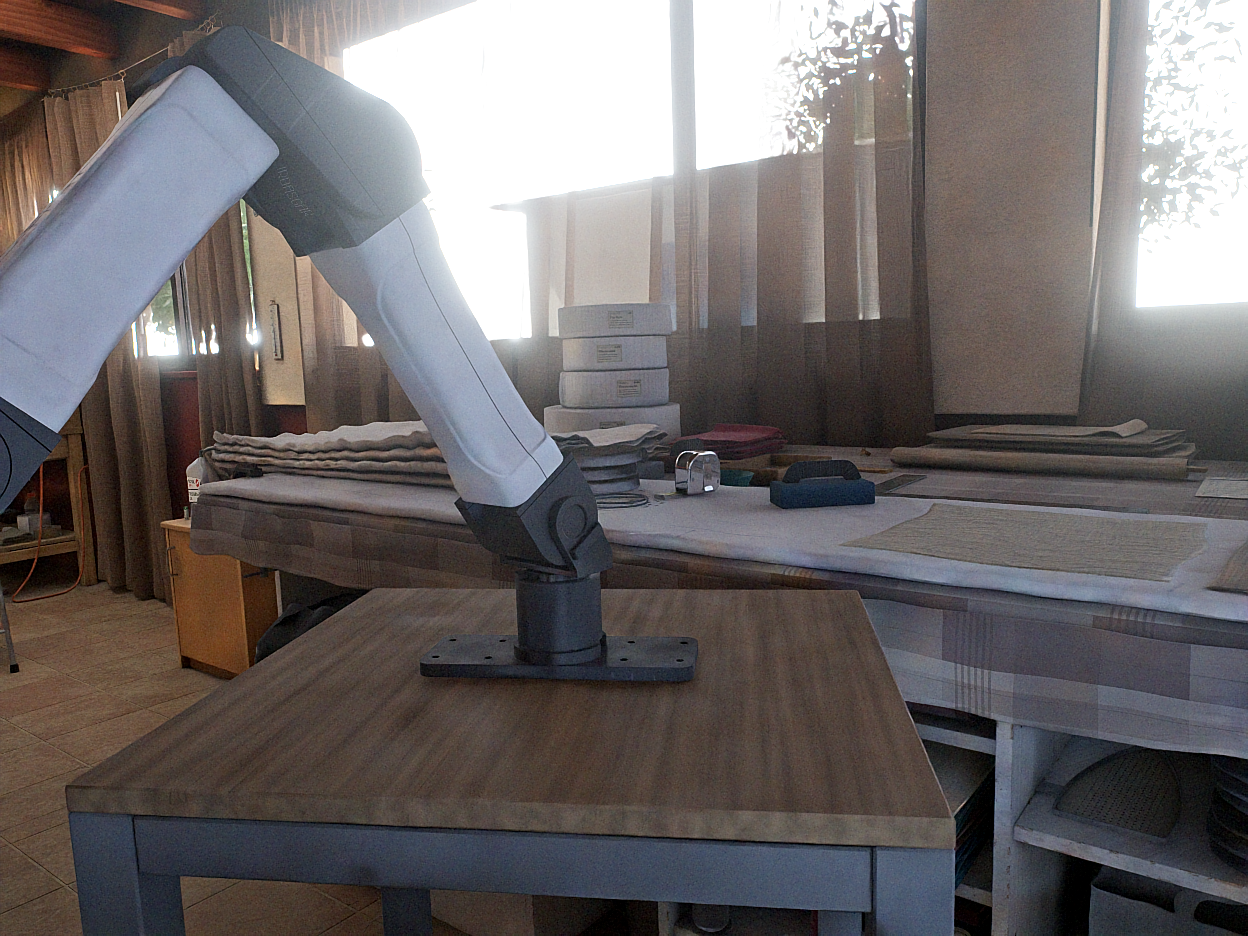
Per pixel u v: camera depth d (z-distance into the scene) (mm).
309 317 3417
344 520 1438
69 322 415
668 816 468
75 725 2922
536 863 484
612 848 477
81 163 4173
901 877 455
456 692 640
